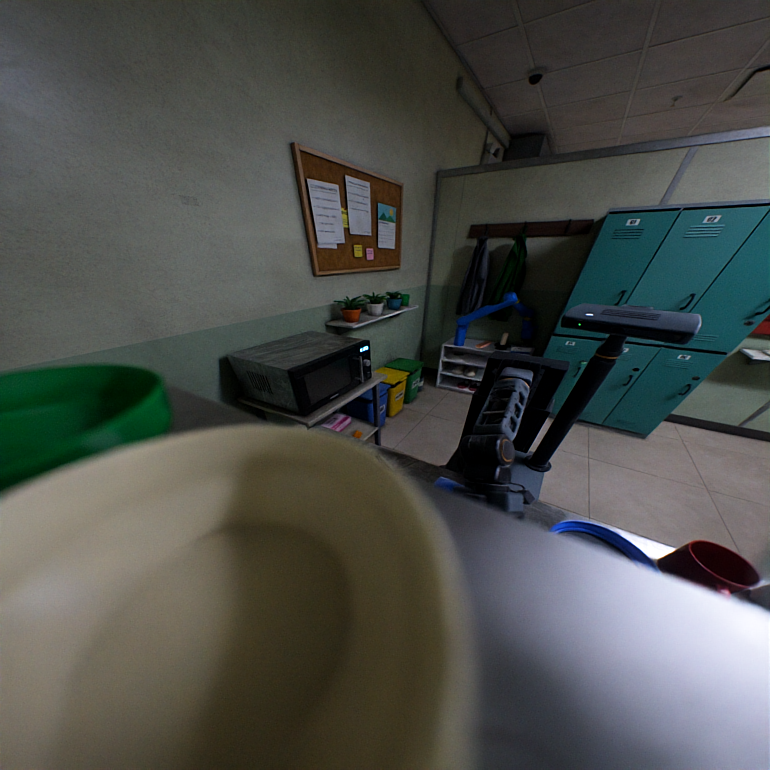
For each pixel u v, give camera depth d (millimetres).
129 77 694
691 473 1748
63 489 96
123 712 77
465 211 2080
